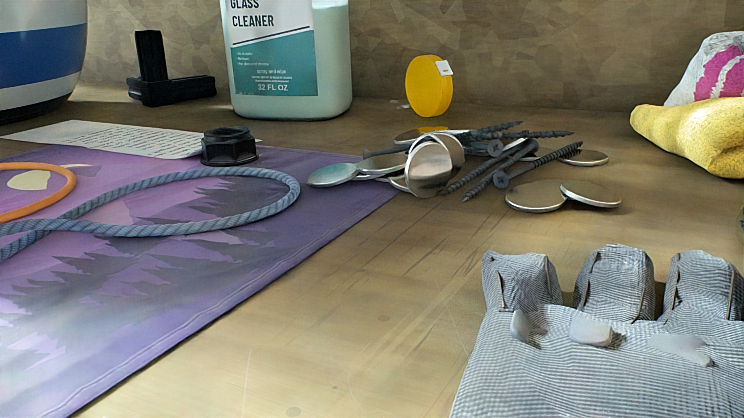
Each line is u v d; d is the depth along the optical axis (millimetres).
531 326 173
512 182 358
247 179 378
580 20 521
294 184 347
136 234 295
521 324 170
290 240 287
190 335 213
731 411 134
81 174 400
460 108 560
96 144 471
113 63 791
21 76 536
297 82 515
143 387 187
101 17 775
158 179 370
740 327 167
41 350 207
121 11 757
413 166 326
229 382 188
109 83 777
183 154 436
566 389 145
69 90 610
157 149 452
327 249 278
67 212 317
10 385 189
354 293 238
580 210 312
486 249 272
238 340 210
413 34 593
